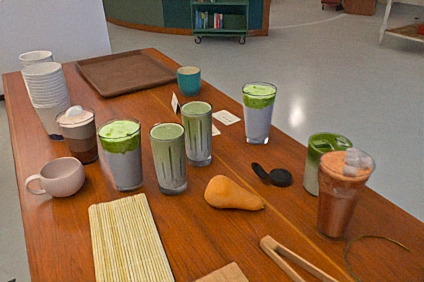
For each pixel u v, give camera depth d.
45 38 1.526
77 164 0.760
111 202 0.697
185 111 0.753
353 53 4.464
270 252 0.576
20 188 0.756
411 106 3.112
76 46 1.610
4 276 1.624
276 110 3.081
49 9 1.485
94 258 0.581
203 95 1.171
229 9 5.049
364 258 0.582
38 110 0.863
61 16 1.522
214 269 0.567
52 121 0.881
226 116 1.032
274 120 2.920
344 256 0.584
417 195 2.074
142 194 0.716
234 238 0.624
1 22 1.414
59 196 0.712
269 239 0.593
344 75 3.796
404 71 3.876
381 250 0.596
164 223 0.659
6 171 2.345
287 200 0.710
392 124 2.831
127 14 5.721
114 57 1.509
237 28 5.021
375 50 4.561
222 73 3.904
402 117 2.933
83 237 0.631
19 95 1.193
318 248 0.602
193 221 0.662
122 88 1.226
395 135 2.680
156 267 0.562
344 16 6.369
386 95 3.325
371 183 2.178
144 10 5.458
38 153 0.875
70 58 1.620
